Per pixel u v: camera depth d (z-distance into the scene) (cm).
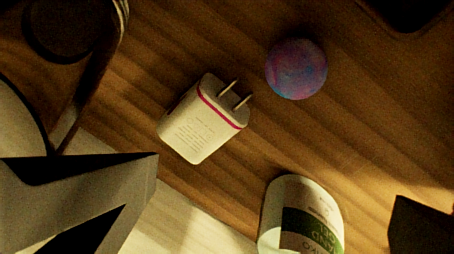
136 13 34.2
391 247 12.8
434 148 36.0
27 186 8.1
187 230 39.9
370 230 40.3
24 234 8.3
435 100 34.2
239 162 38.9
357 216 39.8
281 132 37.1
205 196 41.0
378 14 29.5
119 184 11.5
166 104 37.3
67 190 9.4
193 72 35.7
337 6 32.0
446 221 10.7
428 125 35.1
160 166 40.2
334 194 39.1
